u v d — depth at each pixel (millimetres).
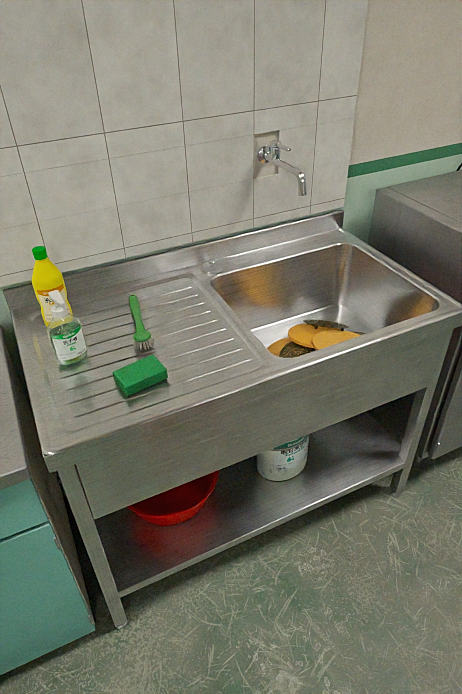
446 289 1428
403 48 1410
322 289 1642
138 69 1142
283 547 1626
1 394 1064
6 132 1098
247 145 1359
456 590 1500
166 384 1084
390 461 1638
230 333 1224
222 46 1192
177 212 1379
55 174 1189
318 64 1320
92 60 1093
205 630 1432
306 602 1485
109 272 1381
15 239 1232
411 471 1848
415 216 1457
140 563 1387
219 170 1364
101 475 1027
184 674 1345
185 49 1161
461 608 1458
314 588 1517
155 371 1073
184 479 1153
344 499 1761
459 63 1518
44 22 1020
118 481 1059
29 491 973
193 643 1406
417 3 1354
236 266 1475
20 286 1301
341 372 1187
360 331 1575
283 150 1415
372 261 1504
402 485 1719
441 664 1346
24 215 1210
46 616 1226
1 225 1200
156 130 1233
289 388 1135
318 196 1555
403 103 1511
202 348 1178
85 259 1339
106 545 1433
